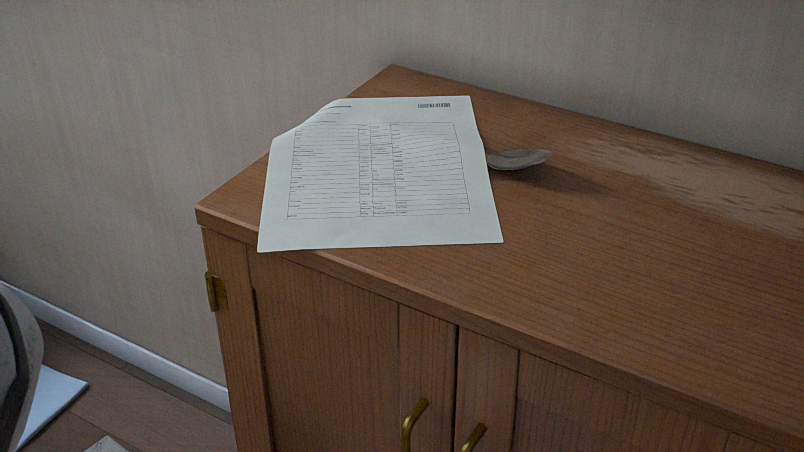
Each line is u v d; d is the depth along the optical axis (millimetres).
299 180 883
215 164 1370
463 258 782
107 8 1318
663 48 907
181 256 1542
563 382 720
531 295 741
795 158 894
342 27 1108
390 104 1009
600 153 922
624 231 812
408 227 818
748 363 676
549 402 740
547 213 836
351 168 900
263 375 948
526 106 1005
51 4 1381
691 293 742
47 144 1583
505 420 779
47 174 1633
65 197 1641
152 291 1648
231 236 844
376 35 1087
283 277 841
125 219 1575
